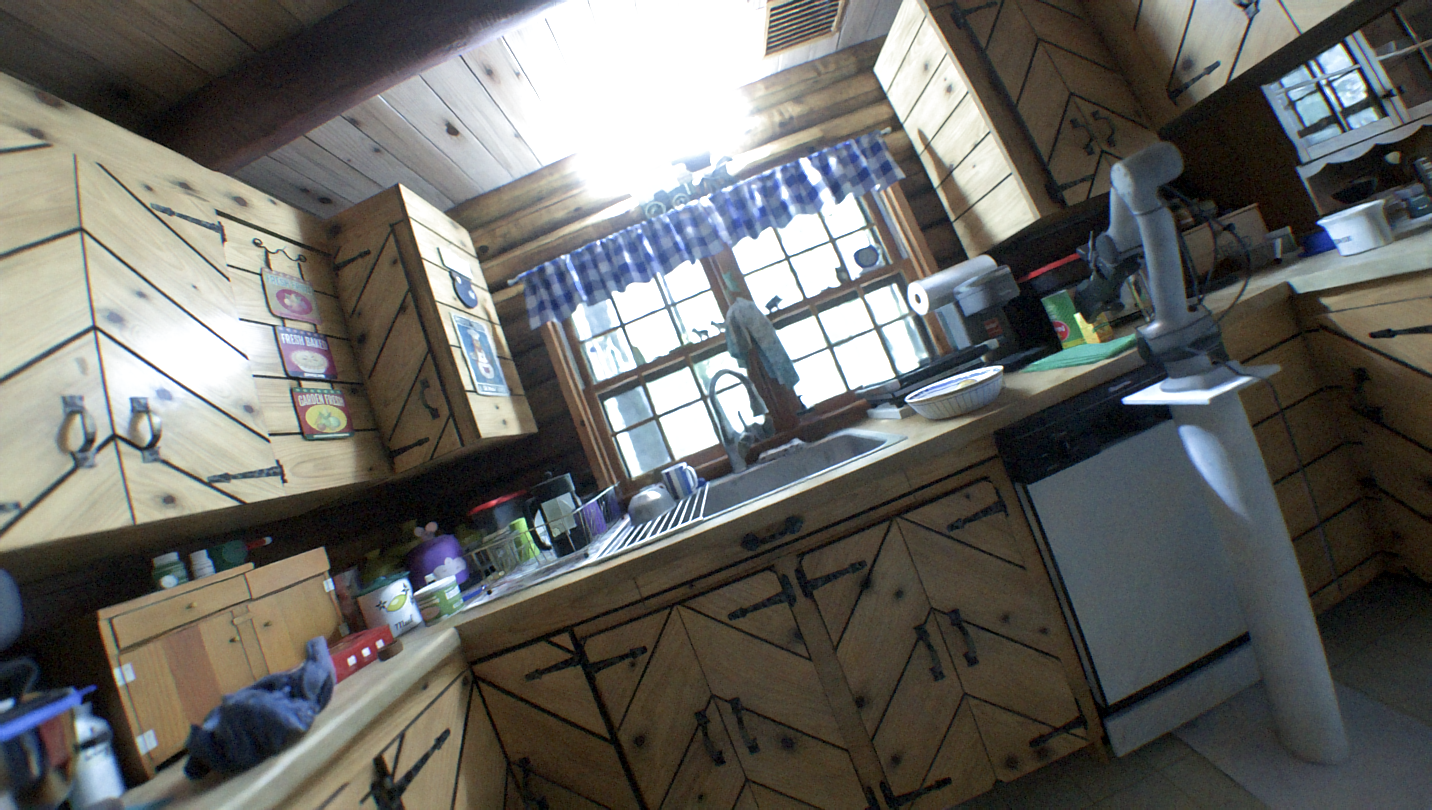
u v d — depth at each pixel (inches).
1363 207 27.40
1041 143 43.07
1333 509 31.06
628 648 32.44
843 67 60.70
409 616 38.07
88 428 20.84
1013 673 30.95
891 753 31.04
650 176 58.77
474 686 32.43
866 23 57.59
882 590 31.82
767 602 32.08
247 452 30.42
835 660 32.53
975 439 33.01
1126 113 42.82
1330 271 28.16
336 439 39.72
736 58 55.94
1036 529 31.84
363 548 51.38
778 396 57.07
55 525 18.75
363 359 45.16
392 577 38.38
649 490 45.63
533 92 49.03
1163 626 30.36
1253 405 31.99
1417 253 22.79
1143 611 30.52
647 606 33.42
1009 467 32.47
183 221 30.93
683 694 32.05
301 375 38.13
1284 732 25.37
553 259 61.44
